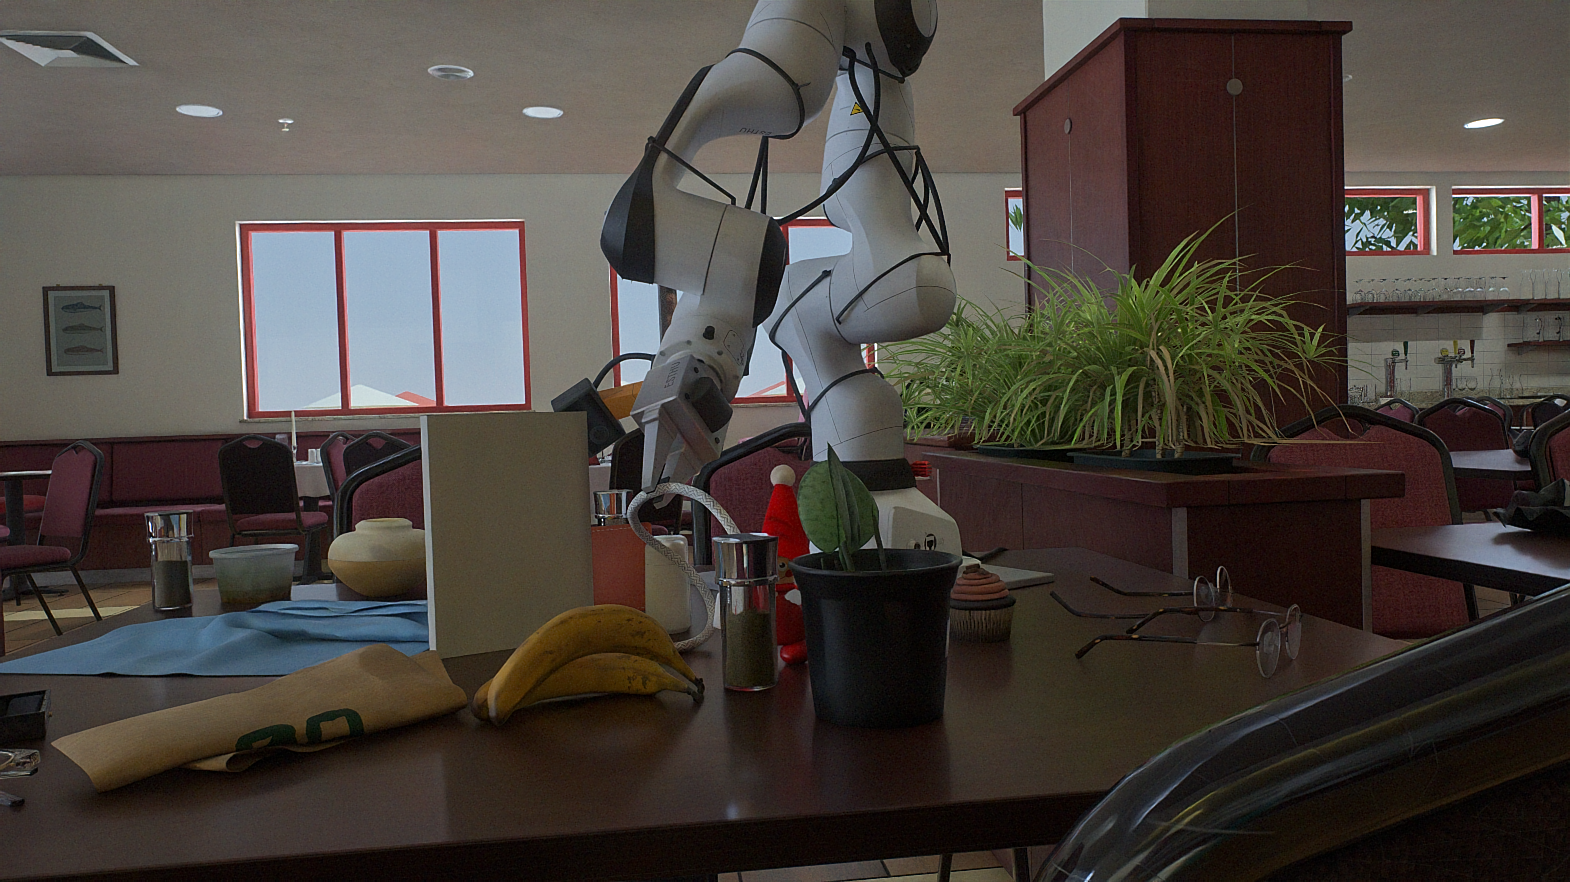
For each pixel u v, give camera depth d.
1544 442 2.067
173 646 1.011
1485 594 5.065
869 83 1.273
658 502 0.914
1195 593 0.985
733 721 0.721
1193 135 2.735
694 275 1.038
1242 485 1.351
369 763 0.656
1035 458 2.119
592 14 4.780
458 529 0.949
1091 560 1.418
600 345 7.891
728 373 1.043
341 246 7.715
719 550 0.798
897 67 1.245
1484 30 5.363
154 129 6.361
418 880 0.525
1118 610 1.068
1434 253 8.756
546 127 6.585
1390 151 7.949
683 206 1.031
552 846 0.533
